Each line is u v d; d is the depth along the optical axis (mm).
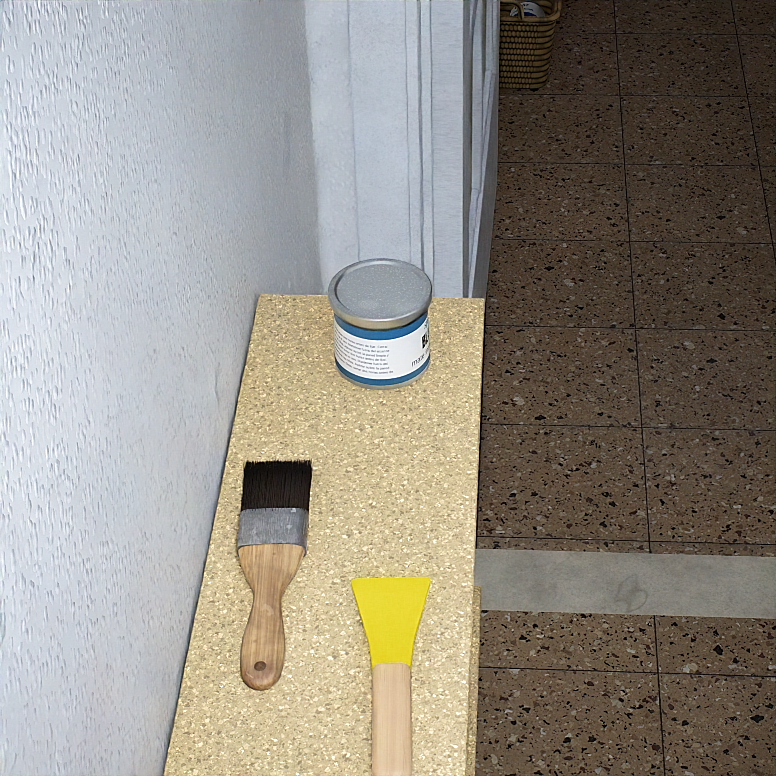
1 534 796
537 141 3426
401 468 1394
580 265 3115
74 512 930
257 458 1407
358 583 1286
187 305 1244
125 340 1045
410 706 1192
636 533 2606
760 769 2275
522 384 2871
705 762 2286
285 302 1562
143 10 1075
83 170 933
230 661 1246
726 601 2498
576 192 3289
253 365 1496
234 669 1240
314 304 1559
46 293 864
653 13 3802
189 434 1263
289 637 1262
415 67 1952
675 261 3117
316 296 1568
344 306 1432
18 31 805
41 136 849
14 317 809
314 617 1276
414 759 1177
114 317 1014
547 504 2657
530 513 2643
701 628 2461
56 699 901
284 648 1240
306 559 1321
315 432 1429
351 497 1370
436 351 1505
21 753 837
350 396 1462
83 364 943
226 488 1382
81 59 924
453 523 1346
